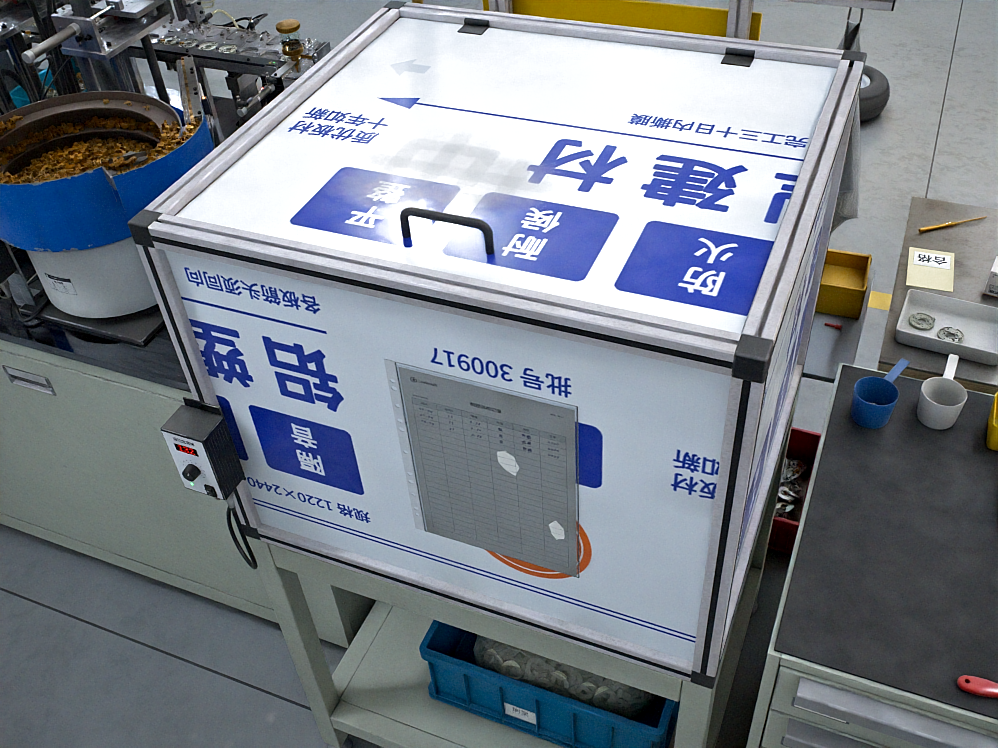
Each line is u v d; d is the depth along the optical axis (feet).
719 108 4.077
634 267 3.306
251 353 3.932
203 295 3.807
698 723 4.351
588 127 4.027
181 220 3.626
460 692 5.909
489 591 4.396
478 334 3.339
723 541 3.475
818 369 5.999
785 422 5.106
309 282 3.510
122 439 6.103
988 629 3.893
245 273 3.619
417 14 4.936
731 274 3.245
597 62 4.462
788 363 4.672
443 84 4.395
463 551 4.266
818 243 4.782
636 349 3.046
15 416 6.481
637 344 3.028
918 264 5.638
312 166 3.932
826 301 6.317
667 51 4.501
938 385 4.743
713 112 4.055
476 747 5.823
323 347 3.722
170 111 5.720
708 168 3.738
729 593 3.701
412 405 3.731
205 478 4.309
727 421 3.092
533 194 3.679
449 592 4.466
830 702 3.787
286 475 4.437
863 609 3.995
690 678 4.144
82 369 5.739
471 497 3.971
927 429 4.700
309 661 5.599
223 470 4.298
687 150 3.845
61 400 6.087
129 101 5.824
